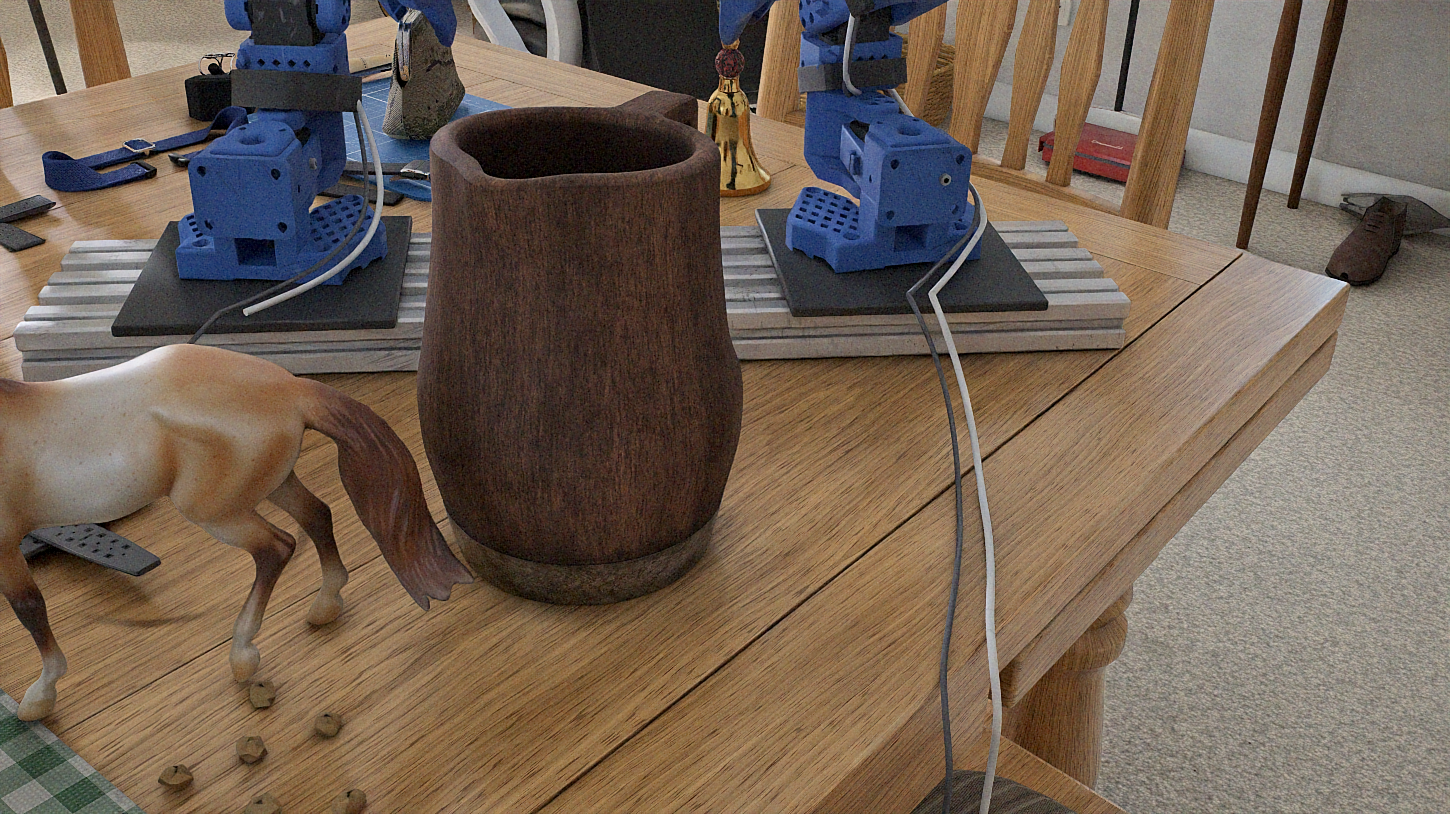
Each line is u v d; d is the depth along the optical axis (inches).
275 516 24.49
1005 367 30.16
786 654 21.75
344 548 23.75
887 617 22.62
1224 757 63.03
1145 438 27.77
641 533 21.83
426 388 21.67
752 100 96.80
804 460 26.66
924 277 29.41
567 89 45.94
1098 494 25.96
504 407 20.55
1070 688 38.08
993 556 23.91
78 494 18.02
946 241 30.91
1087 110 51.07
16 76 143.42
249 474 18.80
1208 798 60.80
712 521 23.36
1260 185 111.19
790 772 19.56
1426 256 114.02
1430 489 83.15
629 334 20.26
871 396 28.87
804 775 19.52
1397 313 104.33
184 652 21.30
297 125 29.80
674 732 20.18
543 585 22.33
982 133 136.57
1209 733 64.37
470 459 21.23
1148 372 30.18
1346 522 79.82
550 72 47.50
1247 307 33.19
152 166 38.28
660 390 20.79
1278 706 66.10
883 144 29.56
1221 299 33.53
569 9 85.44
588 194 19.24
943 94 135.02
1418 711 66.03
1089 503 25.69
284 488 20.55
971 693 22.49
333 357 28.72
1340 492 82.55
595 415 20.50
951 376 29.73
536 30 97.40
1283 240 115.82
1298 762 62.87
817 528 24.73
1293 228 118.20
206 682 20.73
